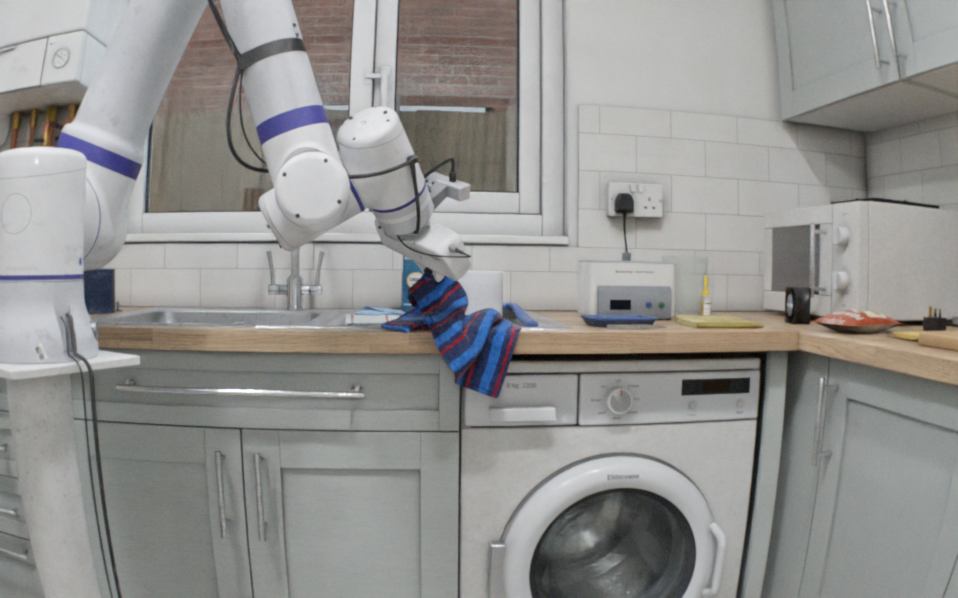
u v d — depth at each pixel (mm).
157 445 1284
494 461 1372
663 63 1925
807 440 1356
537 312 1851
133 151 1050
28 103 1649
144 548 1297
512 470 1376
